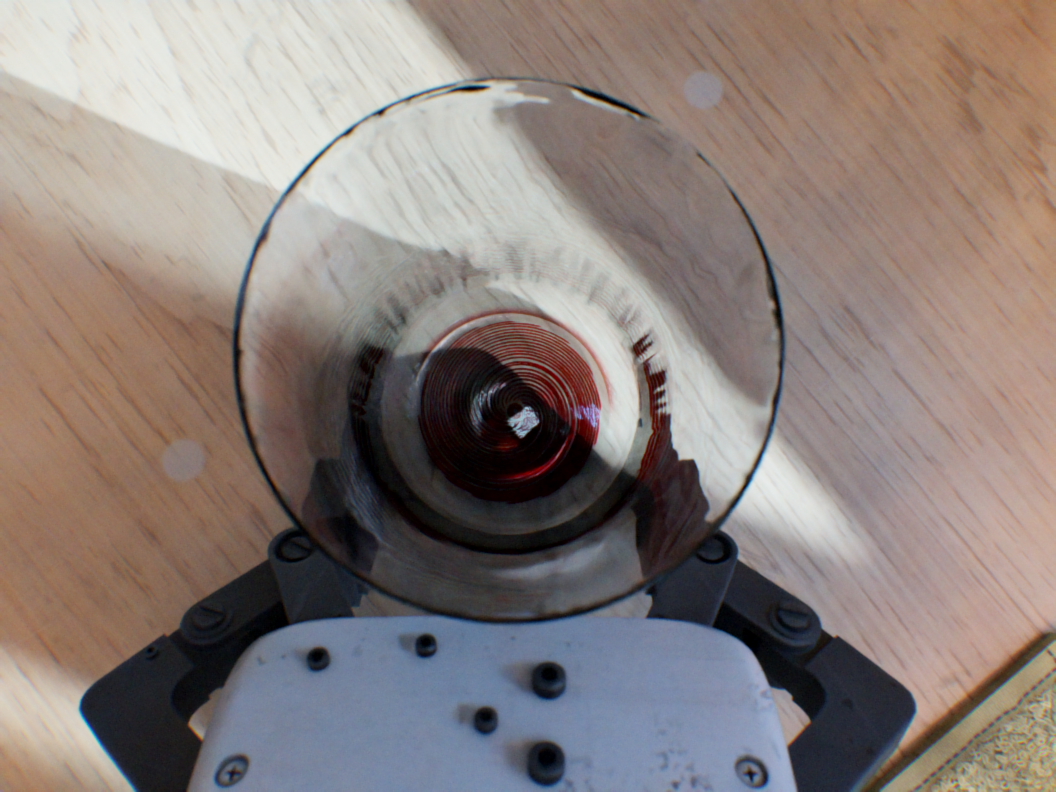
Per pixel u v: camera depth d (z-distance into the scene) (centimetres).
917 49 24.7
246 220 23.2
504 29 24.2
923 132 24.4
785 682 16.1
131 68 23.6
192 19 23.9
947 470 23.1
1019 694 22.0
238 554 22.0
